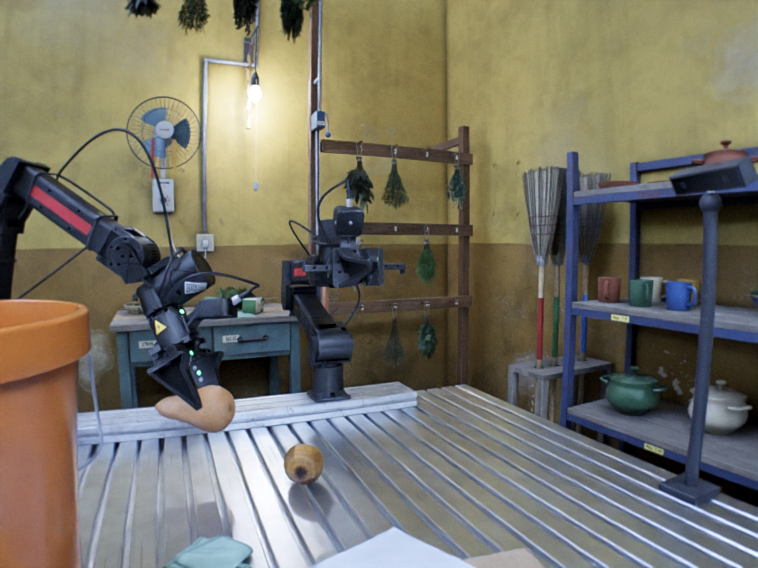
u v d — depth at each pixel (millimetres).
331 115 2703
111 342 2292
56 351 311
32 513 301
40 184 680
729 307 1484
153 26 2254
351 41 2718
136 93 2254
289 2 1825
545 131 2282
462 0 2805
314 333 950
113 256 682
